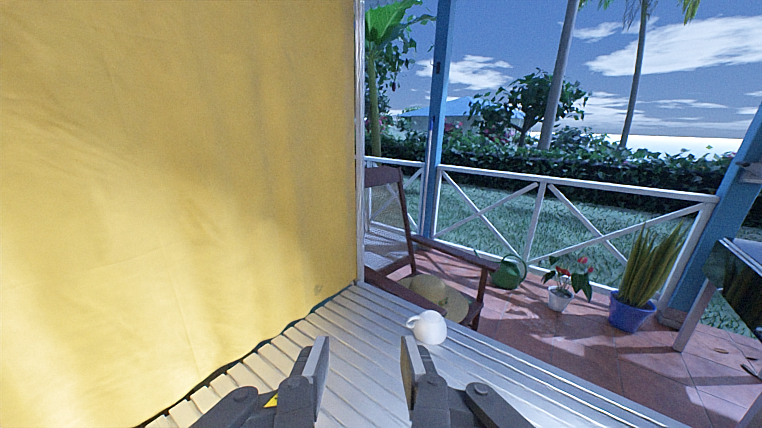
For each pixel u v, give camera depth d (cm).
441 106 238.6
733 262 127.7
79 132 36.7
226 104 52.2
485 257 256.1
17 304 36.7
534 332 178.0
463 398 10.8
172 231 49.9
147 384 51.0
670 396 137.4
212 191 52.5
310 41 64.4
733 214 155.5
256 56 54.9
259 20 54.0
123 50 39.5
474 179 646.5
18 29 31.3
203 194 51.6
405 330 77.5
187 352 56.5
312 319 80.8
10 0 30.4
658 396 137.2
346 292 94.2
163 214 48.1
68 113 35.6
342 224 87.3
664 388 141.6
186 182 49.5
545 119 673.5
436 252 287.1
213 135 50.5
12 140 33.0
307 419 8.4
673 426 54.2
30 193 35.1
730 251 132.0
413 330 76.6
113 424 49.3
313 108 69.6
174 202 49.3
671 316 184.2
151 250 47.2
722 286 131.0
